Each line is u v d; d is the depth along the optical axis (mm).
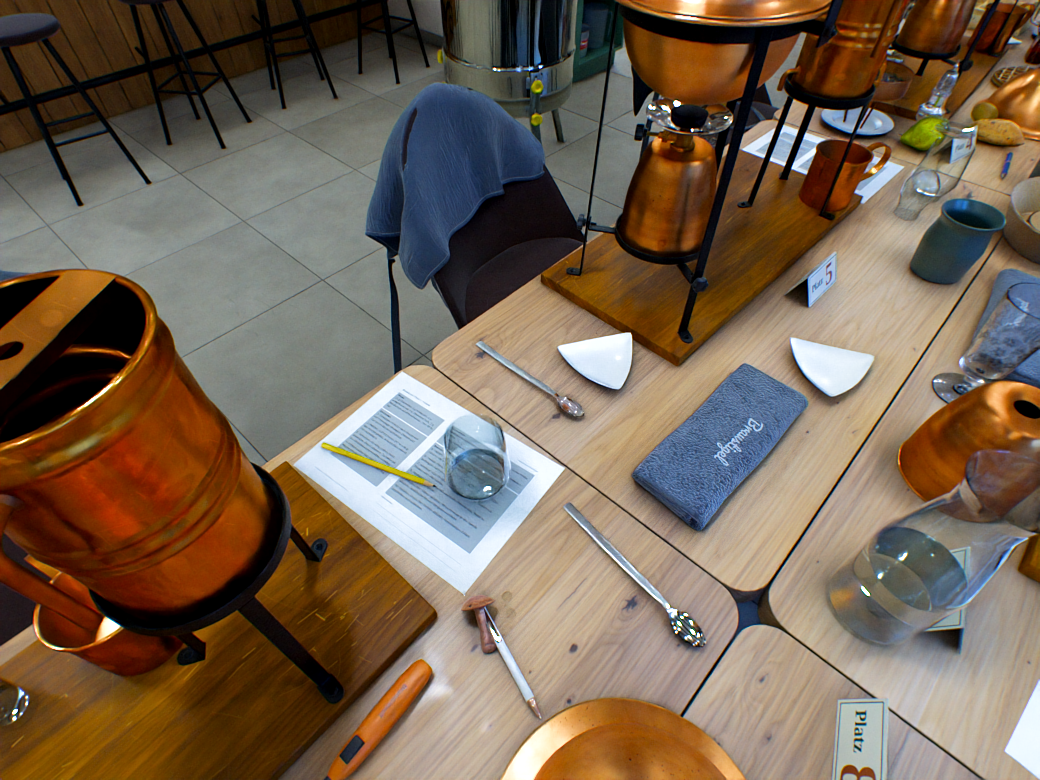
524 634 612
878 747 504
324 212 2501
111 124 3071
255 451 1679
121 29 2965
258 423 1746
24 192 2626
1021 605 628
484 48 2065
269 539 427
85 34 2872
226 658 579
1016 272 956
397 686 559
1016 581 646
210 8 3200
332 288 2163
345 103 3221
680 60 615
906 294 969
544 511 707
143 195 2602
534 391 834
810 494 720
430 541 682
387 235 1343
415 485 732
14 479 255
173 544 341
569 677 584
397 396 829
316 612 609
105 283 311
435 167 1290
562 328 921
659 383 843
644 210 803
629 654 598
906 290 976
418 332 2003
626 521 697
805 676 583
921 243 979
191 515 339
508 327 923
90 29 2875
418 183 1247
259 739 533
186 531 341
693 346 867
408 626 598
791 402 778
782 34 587
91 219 2478
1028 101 1310
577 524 695
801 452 761
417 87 3356
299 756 538
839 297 965
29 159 2827
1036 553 646
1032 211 1118
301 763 537
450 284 1332
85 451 266
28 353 277
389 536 686
